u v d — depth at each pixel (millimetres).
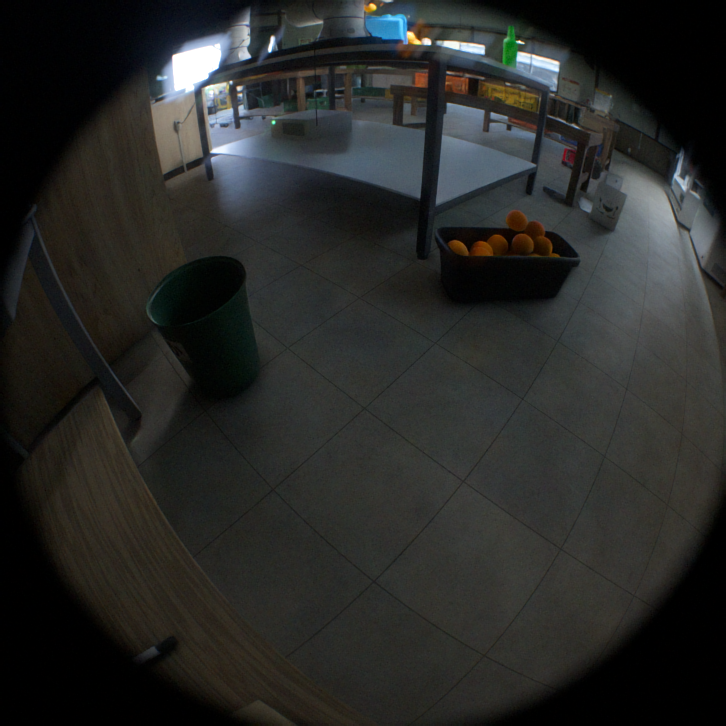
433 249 1356
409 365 967
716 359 1007
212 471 753
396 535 673
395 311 1107
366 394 905
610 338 1056
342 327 1060
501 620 530
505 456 787
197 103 1568
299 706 298
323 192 1755
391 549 652
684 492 648
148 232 855
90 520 457
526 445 803
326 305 1125
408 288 1184
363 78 4510
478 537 662
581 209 1863
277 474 759
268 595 574
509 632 508
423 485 747
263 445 805
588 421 840
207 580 432
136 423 823
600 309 1160
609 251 1501
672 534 575
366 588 596
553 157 2887
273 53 990
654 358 998
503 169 1526
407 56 736
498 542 651
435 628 533
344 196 1709
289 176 1973
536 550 628
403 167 1416
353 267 1263
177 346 704
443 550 648
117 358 980
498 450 798
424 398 897
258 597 569
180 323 849
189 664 319
